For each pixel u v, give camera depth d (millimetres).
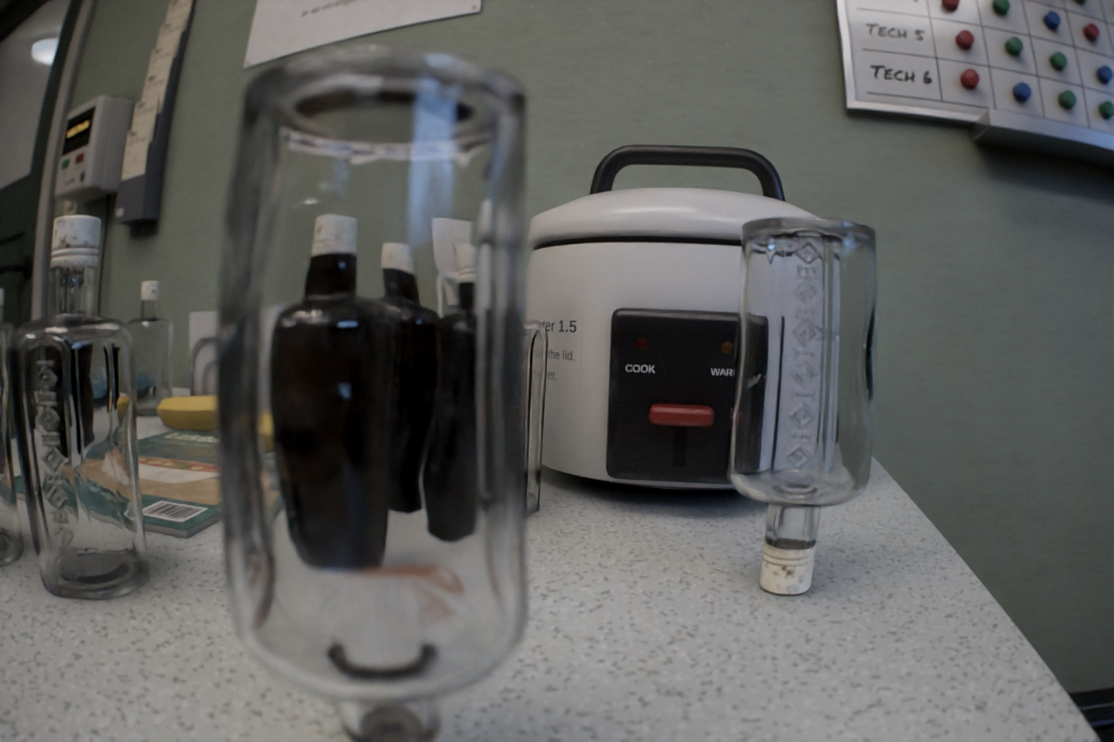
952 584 271
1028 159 625
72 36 1086
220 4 923
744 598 274
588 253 420
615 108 758
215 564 270
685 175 744
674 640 235
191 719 147
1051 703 153
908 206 677
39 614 177
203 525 315
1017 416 657
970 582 270
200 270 955
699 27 721
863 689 188
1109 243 600
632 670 211
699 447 393
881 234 689
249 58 901
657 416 374
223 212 933
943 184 662
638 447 399
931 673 191
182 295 971
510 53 787
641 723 177
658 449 397
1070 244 619
